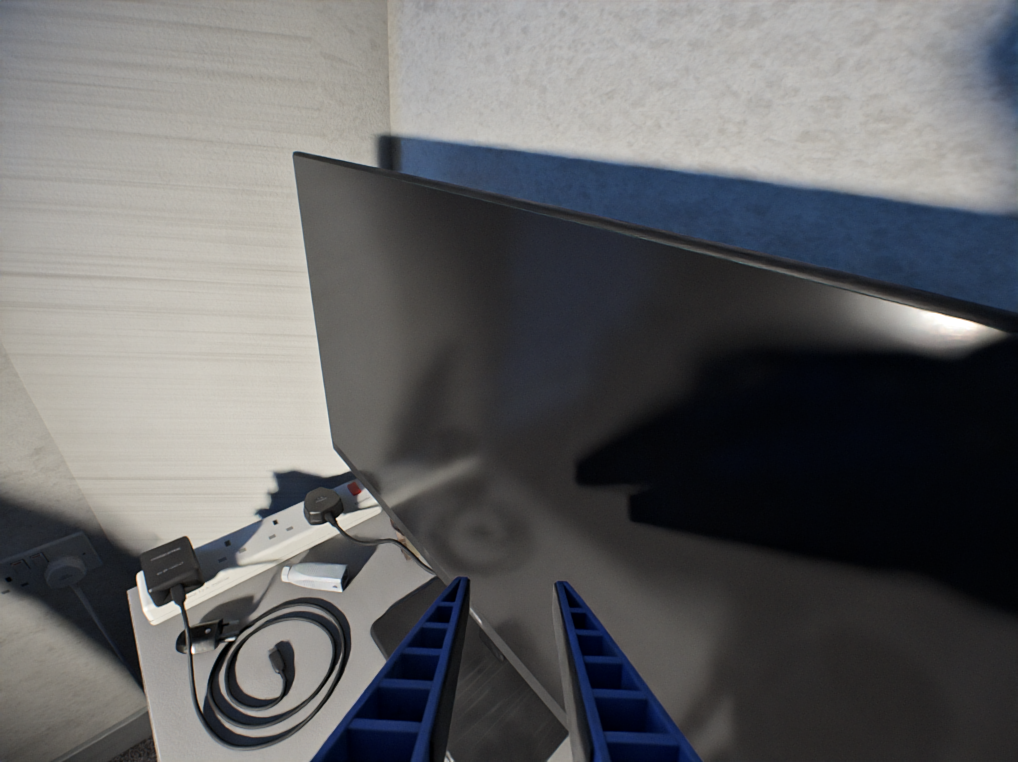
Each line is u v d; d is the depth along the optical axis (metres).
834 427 0.136
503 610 0.341
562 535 0.256
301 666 0.451
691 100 0.270
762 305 0.141
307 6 0.416
